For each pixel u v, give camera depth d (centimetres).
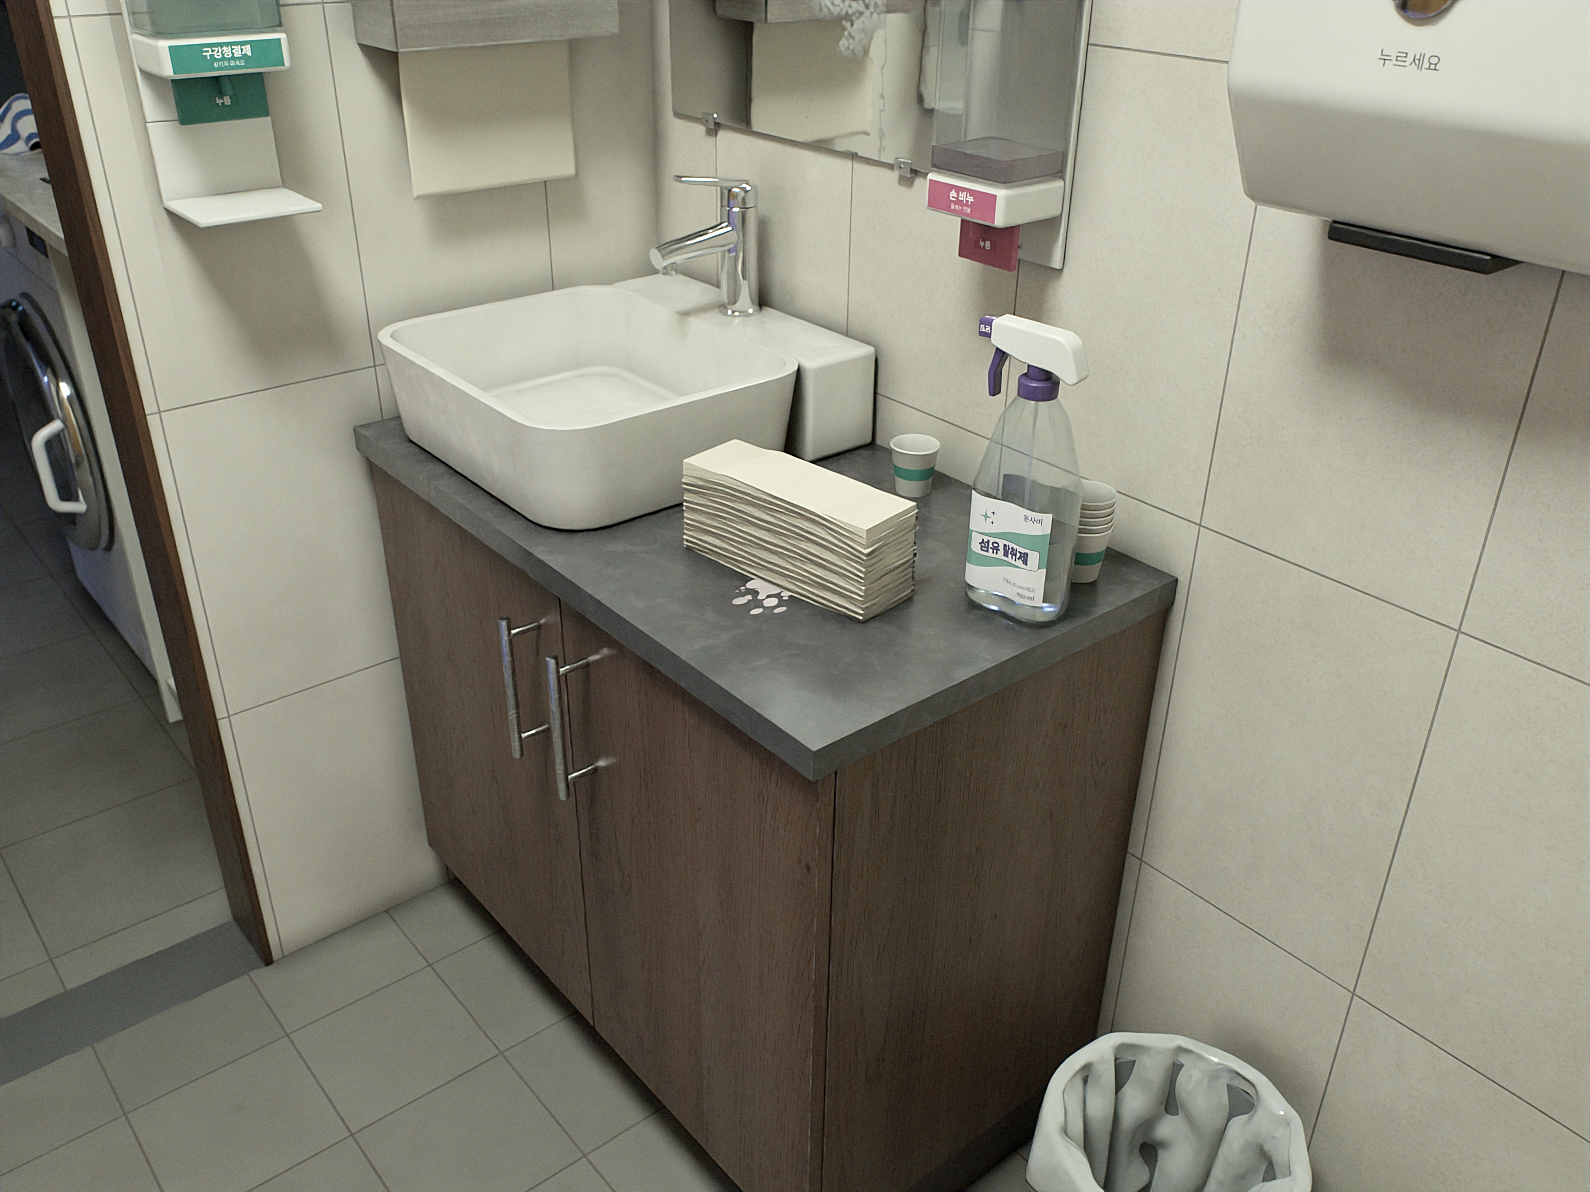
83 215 136.9
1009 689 119.5
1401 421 107.9
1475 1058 120.5
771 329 157.2
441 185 154.7
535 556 132.6
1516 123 79.9
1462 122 82.4
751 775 115.2
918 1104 138.3
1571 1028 112.4
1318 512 116.2
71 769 224.2
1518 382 100.0
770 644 118.1
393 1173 156.7
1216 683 130.4
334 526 166.9
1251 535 122.2
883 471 151.5
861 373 152.3
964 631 120.5
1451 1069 122.9
